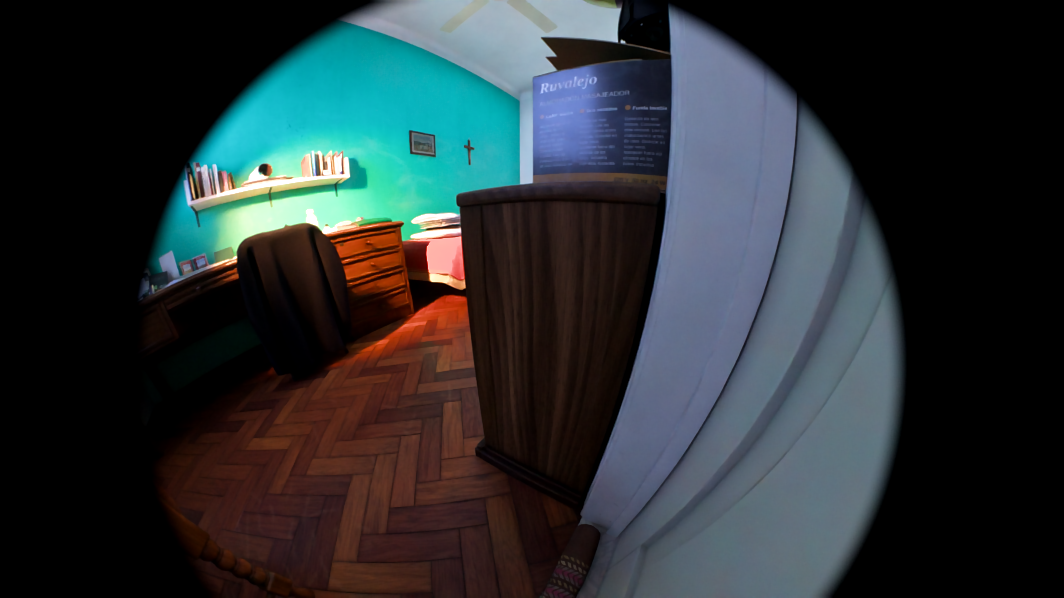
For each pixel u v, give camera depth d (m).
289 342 0.906
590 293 0.324
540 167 0.316
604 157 0.263
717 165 0.144
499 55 1.611
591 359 0.374
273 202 1.064
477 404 0.936
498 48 1.480
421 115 1.698
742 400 0.175
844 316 0.069
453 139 2.143
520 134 2.966
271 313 0.848
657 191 0.210
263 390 0.961
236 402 0.854
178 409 0.721
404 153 1.782
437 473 0.669
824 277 0.079
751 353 0.178
